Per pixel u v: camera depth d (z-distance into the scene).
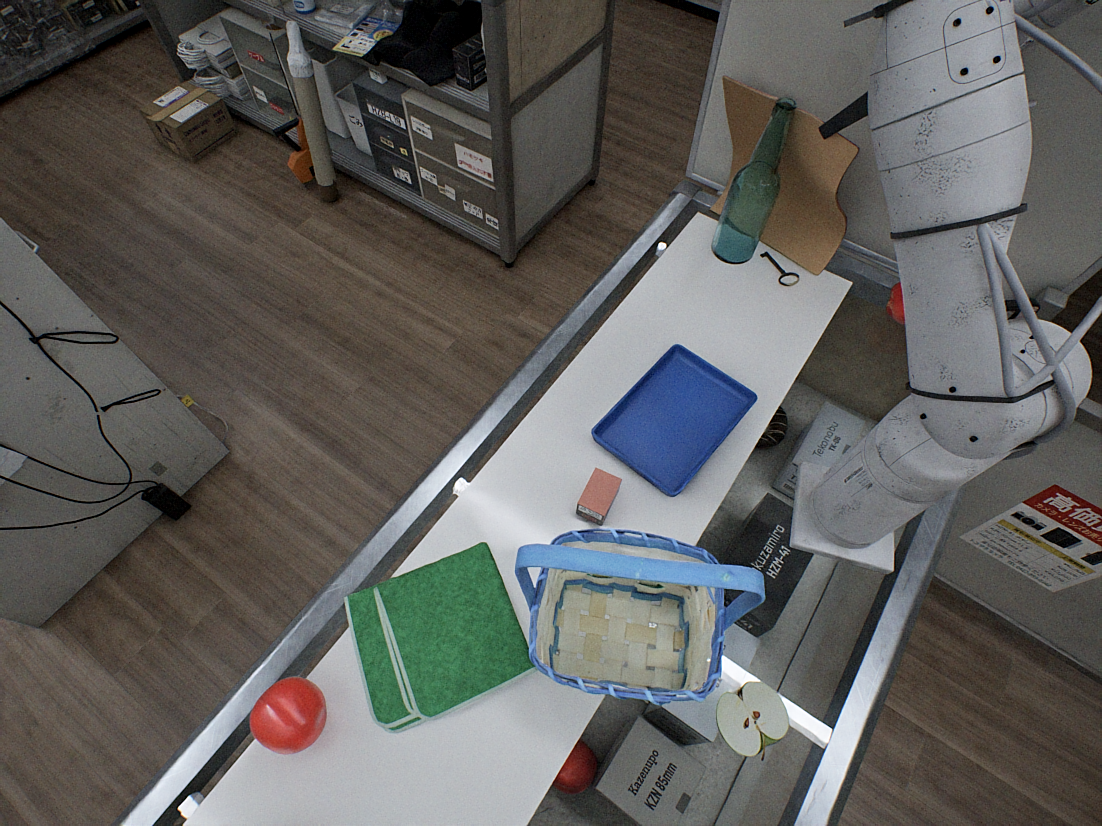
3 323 1.127
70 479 1.414
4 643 1.538
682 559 0.629
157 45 2.913
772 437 1.131
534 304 2.112
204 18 2.572
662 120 2.641
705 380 0.843
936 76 0.386
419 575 0.700
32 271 1.123
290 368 1.970
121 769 1.401
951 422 0.473
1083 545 1.172
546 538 0.733
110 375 1.363
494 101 1.642
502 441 1.840
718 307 0.916
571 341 0.891
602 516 0.713
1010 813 1.369
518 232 2.116
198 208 2.344
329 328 2.053
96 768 1.401
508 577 0.709
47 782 1.386
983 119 0.386
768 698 0.607
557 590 0.666
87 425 1.379
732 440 0.802
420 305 2.106
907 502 0.592
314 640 0.678
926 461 0.547
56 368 1.253
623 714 0.925
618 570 0.482
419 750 0.619
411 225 2.304
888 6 0.387
